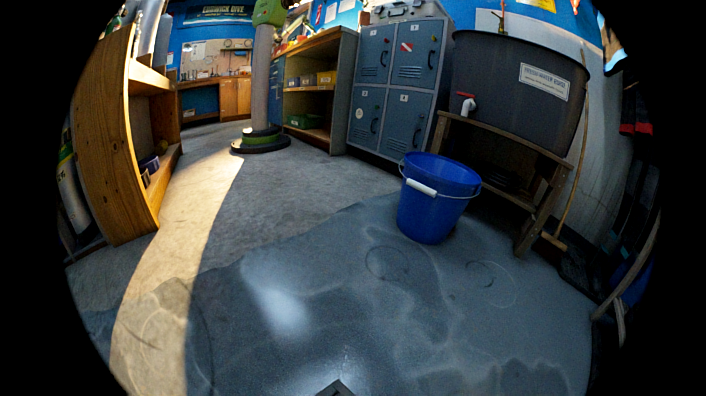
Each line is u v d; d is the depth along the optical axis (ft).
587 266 1.233
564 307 0.881
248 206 2.063
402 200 1.913
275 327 0.932
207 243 1.404
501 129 1.621
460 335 0.964
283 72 4.710
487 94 1.573
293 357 0.780
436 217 1.636
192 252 1.248
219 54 6.937
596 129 1.059
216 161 3.229
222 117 8.284
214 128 6.878
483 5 1.732
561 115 0.957
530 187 2.271
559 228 1.499
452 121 2.053
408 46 2.319
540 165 1.850
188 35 4.525
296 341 0.882
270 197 2.316
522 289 1.271
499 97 1.478
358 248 1.730
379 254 1.690
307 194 2.512
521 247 1.661
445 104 2.694
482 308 1.156
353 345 0.919
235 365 0.606
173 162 2.689
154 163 1.684
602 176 1.149
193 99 7.307
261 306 1.041
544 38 1.188
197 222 1.607
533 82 1.073
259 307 1.030
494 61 1.310
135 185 0.922
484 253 1.790
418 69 2.387
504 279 1.425
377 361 0.828
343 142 4.190
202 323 0.751
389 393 0.629
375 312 1.157
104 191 0.535
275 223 1.881
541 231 1.702
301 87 4.178
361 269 1.508
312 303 1.159
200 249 1.313
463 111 1.601
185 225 1.507
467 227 2.240
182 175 2.500
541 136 1.252
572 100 0.768
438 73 2.189
